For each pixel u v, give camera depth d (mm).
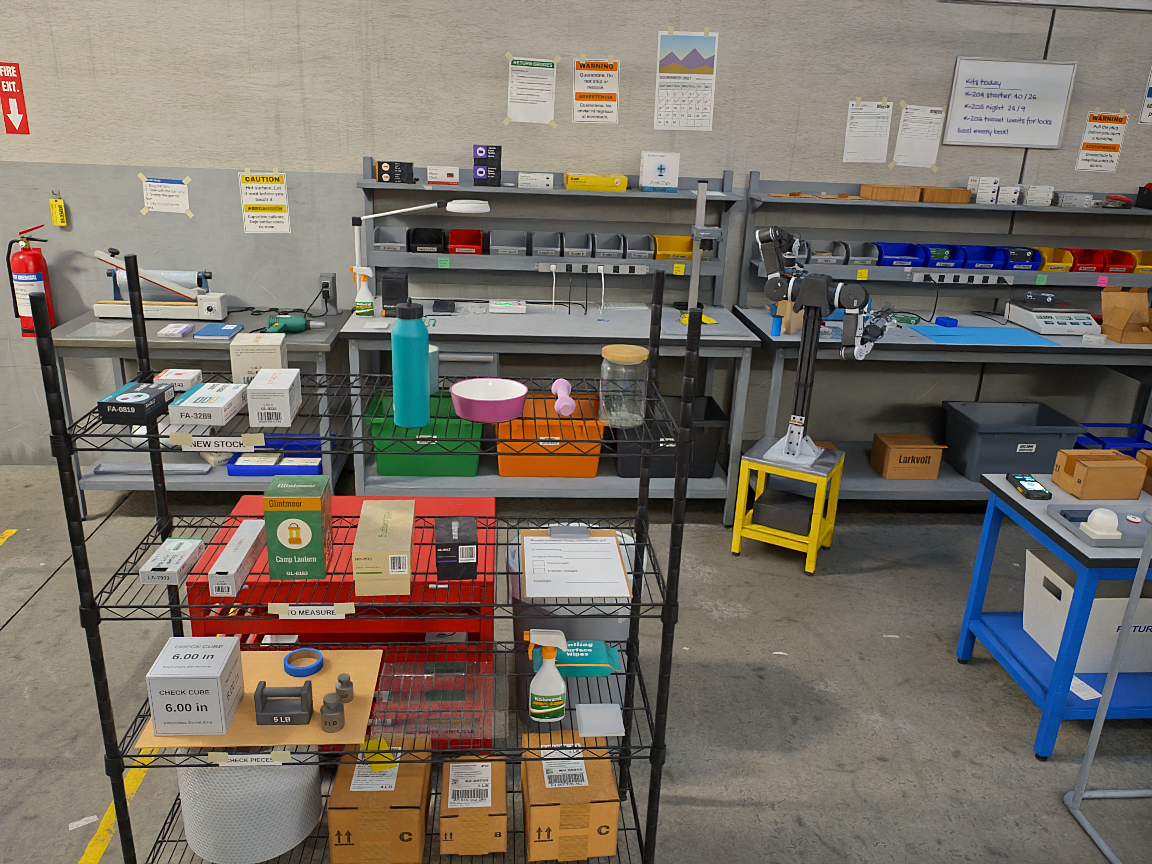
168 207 4284
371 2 4053
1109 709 2766
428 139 4270
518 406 1829
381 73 4157
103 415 1716
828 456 3914
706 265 4380
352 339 3843
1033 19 4292
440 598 2451
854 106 4365
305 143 4235
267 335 2000
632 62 4222
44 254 4316
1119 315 4215
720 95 4302
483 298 4549
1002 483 3033
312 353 3904
